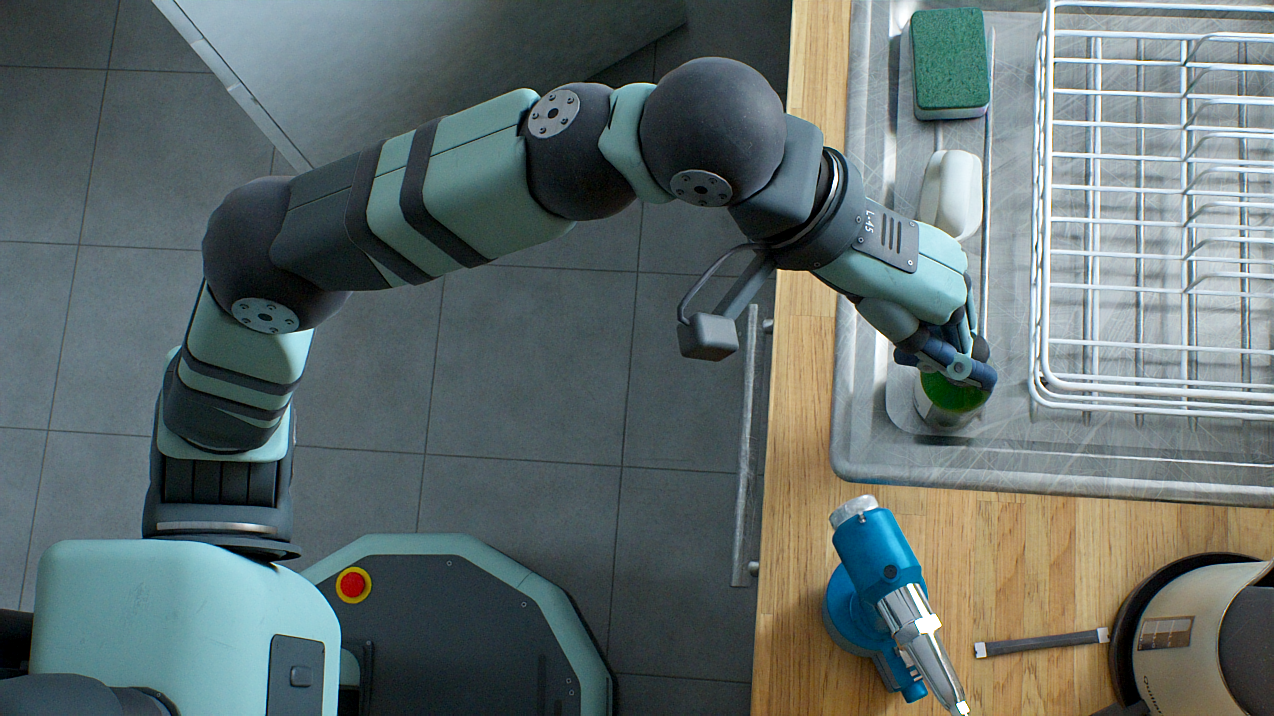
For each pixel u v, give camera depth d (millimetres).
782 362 1348
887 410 1334
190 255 2402
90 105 2477
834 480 1320
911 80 1402
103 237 2422
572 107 737
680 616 2207
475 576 1999
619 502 2253
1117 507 1294
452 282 2353
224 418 1010
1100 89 1361
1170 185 1358
